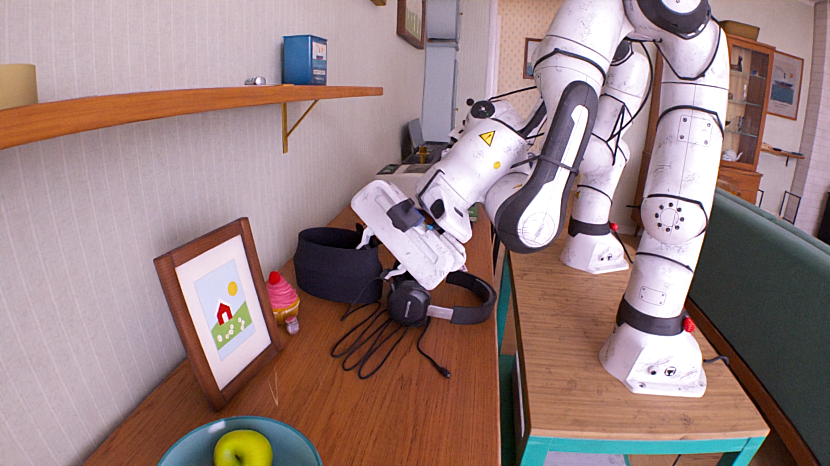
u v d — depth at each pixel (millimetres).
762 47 2335
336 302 685
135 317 439
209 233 436
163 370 492
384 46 1575
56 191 315
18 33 239
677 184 501
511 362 1496
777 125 2778
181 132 500
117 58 366
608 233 1101
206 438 346
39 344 298
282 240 857
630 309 646
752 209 1360
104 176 377
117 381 405
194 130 527
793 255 969
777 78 2627
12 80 152
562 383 663
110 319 397
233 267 475
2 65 142
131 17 372
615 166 1042
